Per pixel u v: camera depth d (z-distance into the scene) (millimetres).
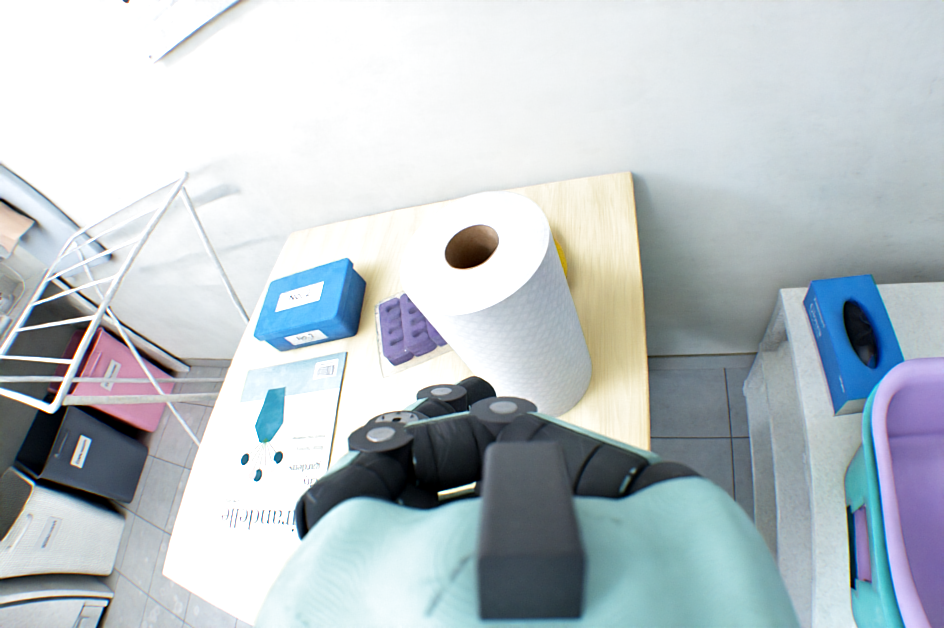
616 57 494
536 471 69
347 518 83
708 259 785
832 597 437
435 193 762
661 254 799
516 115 598
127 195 877
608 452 108
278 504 530
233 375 708
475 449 130
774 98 482
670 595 57
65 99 613
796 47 411
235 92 611
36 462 1514
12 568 1155
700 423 1079
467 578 59
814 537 495
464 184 732
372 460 115
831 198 591
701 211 687
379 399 570
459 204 364
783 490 706
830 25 369
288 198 828
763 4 380
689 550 68
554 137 620
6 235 907
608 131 593
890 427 458
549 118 593
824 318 582
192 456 1678
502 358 352
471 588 57
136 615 1323
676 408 1124
